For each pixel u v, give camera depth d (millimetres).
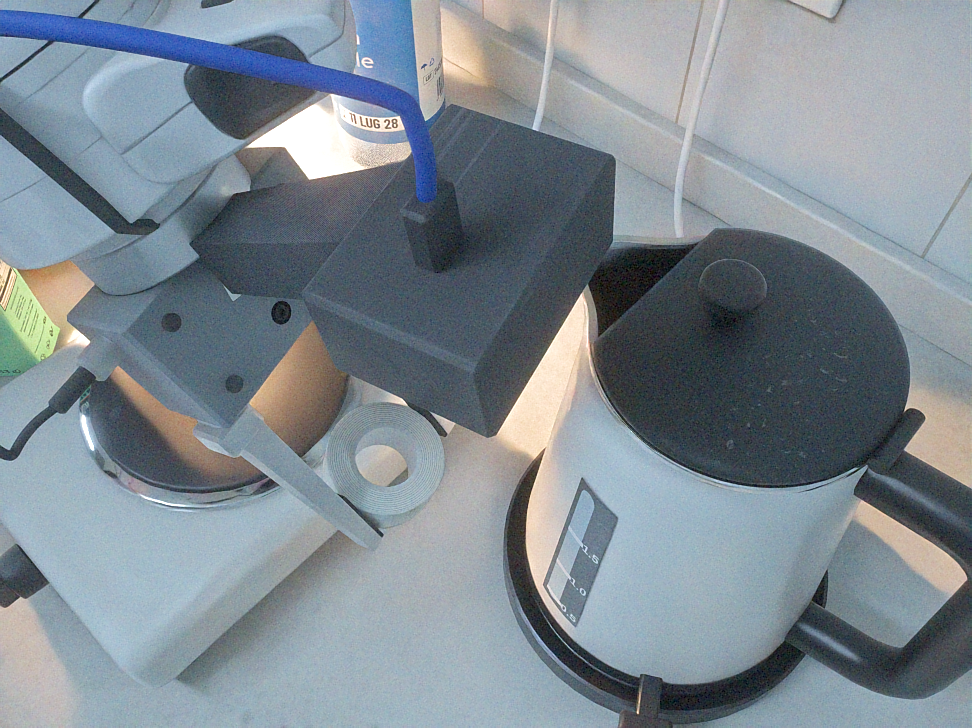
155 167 227
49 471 466
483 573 496
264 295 256
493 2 705
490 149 202
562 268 193
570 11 651
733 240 346
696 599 357
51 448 474
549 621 458
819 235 596
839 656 403
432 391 191
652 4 594
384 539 508
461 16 724
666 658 404
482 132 205
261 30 218
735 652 400
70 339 594
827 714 451
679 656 400
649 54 624
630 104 657
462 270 184
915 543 505
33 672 466
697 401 300
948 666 343
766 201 611
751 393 301
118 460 458
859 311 324
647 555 345
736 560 329
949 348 579
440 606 485
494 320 176
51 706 455
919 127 513
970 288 551
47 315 581
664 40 606
